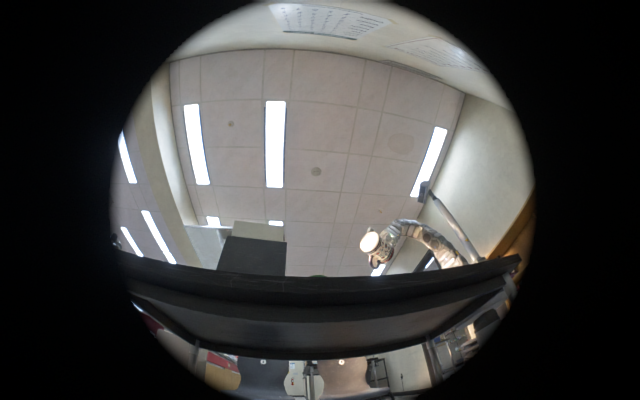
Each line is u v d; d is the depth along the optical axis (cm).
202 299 35.8
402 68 173.0
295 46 142.2
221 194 258.4
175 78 153.4
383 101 197.9
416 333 76.2
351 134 221.5
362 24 55.3
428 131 221.2
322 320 37.2
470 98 180.1
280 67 168.9
